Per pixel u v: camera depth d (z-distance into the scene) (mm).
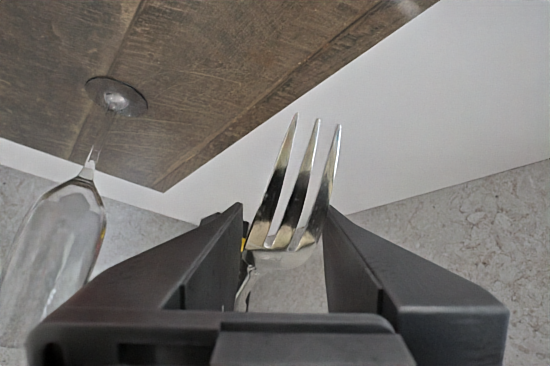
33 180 541
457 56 242
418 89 277
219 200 552
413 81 269
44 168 514
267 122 342
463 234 388
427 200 442
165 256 80
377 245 90
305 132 351
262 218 119
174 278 69
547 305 303
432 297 63
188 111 338
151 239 628
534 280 318
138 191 557
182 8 231
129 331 53
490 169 375
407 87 276
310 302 545
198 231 99
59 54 284
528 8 203
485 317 59
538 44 224
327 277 120
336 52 251
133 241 608
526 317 312
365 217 516
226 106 324
